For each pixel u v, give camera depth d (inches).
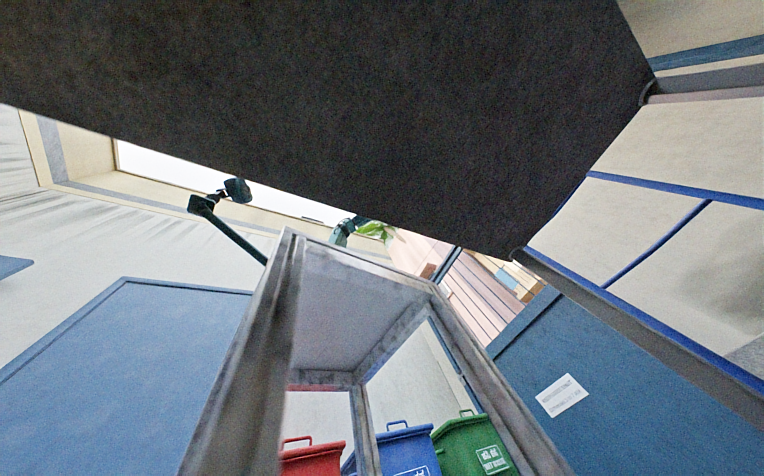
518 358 59.76
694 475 33.28
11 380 39.81
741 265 34.91
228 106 11.04
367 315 18.58
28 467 33.26
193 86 10.31
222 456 3.98
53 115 9.63
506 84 14.11
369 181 15.18
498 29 12.35
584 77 15.27
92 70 9.24
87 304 54.76
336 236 29.14
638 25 54.89
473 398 67.60
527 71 14.02
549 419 50.58
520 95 14.75
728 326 34.66
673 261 41.10
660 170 45.45
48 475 33.36
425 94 13.16
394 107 13.09
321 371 21.04
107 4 8.46
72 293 56.14
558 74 14.66
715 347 35.23
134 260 71.88
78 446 36.67
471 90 13.73
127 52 9.23
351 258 14.25
